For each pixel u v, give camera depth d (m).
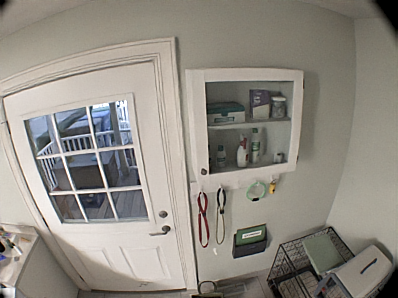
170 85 1.052
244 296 1.649
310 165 1.385
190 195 1.337
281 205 1.492
